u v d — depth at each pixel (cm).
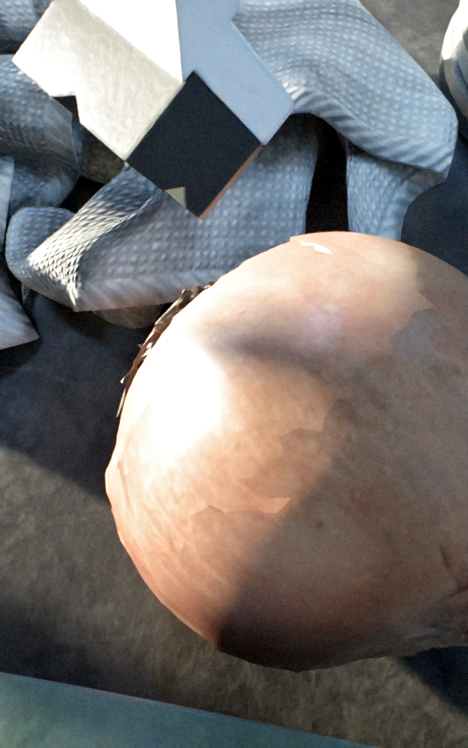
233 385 13.1
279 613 13.2
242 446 12.8
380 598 13.1
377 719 17.5
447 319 13.4
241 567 13.0
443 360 13.0
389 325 13.1
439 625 14.0
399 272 13.9
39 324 22.1
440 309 13.5
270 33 20.2
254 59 8.2
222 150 8.7
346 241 14.6
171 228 18.9
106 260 18.5
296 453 12.6
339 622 13.3
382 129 19.7
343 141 21.5
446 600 13.7
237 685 17.8
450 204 24.1
